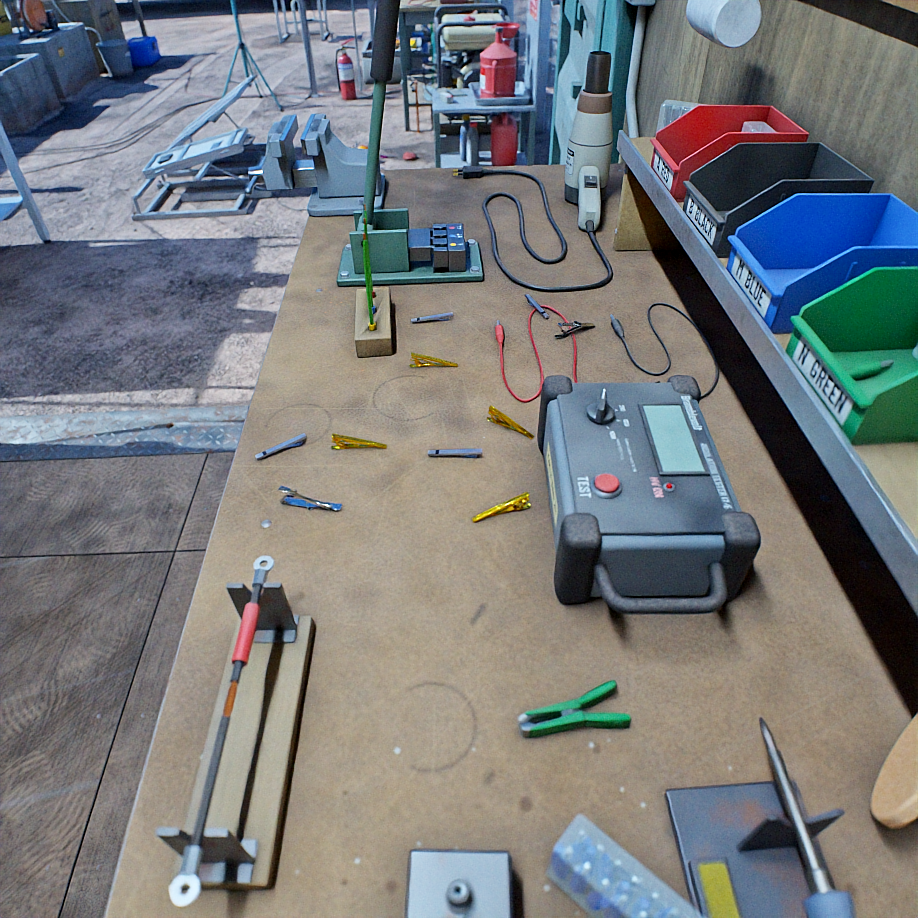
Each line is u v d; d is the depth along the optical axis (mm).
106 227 3245
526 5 4741
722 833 395
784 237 569
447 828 408
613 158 1427
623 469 525
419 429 690
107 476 1921
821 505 602
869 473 389
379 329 783
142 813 415
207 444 2016
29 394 2231
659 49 1130
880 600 525
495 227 1050
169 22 7719
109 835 1205
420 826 409
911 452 417
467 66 3434
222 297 2690
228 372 2301
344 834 406
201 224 3233
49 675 1450
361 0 8504
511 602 532
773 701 465
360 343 772
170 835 340
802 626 509
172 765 438
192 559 1691
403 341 812
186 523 1782
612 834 403
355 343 772
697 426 562
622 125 1378
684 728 452
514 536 582
